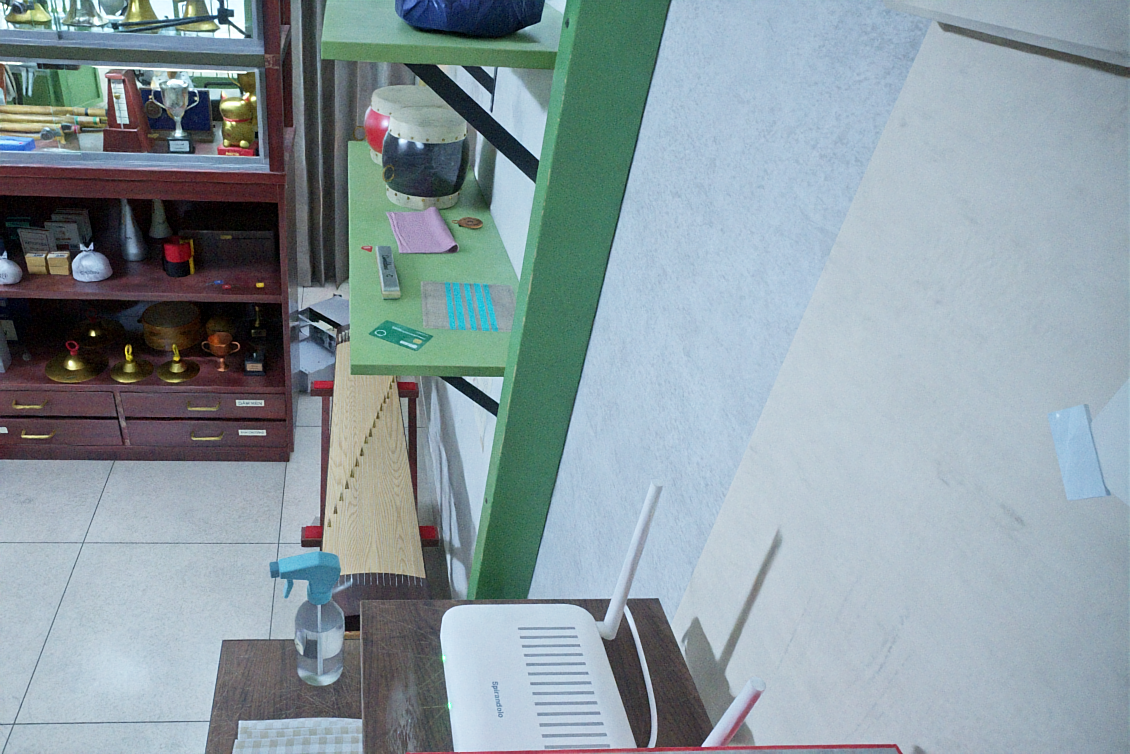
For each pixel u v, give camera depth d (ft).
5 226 8.229
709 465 2.071
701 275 2.129
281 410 8.084
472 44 2.755
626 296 2.690
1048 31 0.980
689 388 2.196
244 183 6.598
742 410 1.904
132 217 7.530
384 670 1.879
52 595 6.948
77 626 6.685
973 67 1.225
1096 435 0.903
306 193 11.222
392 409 6.243
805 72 1.660
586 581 3.088
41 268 7.358
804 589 1.642
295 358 8.541
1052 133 1.091
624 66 2.454
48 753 5.736
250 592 7.096
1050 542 1.083
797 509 1.670
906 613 1.349
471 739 1.637
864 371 1.462
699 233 2.143
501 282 4.270
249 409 8.056
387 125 5.012
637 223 2.595
